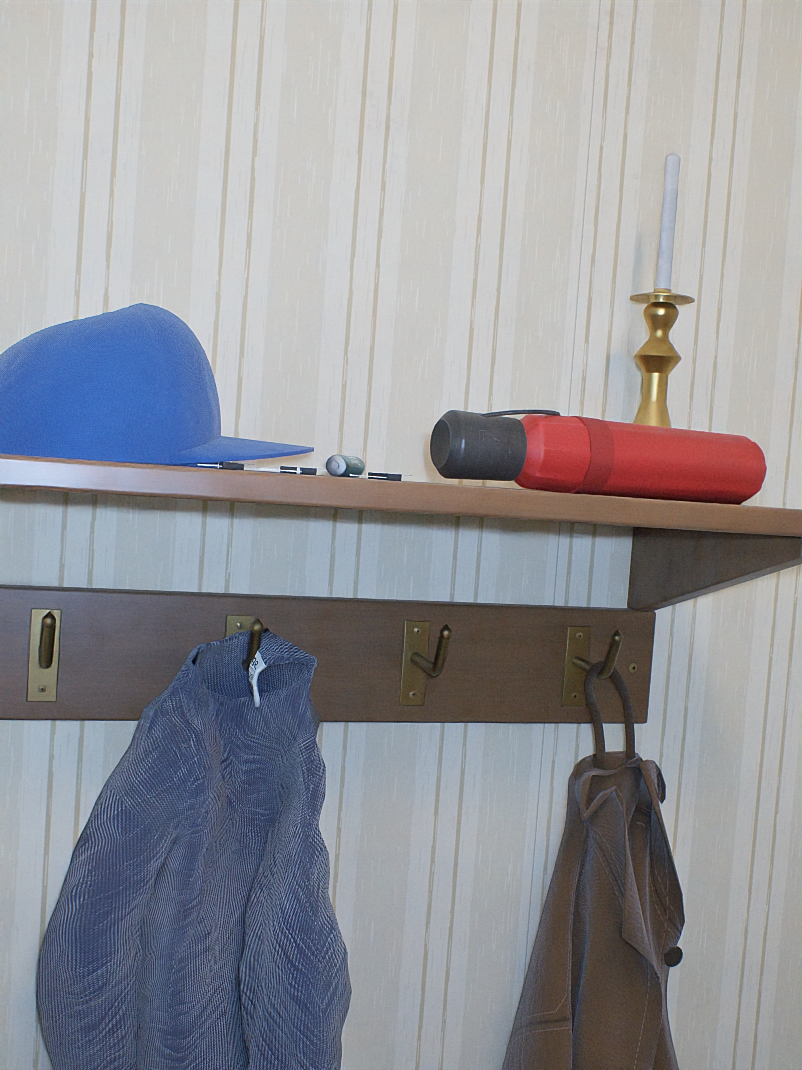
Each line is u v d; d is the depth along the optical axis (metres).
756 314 1.087
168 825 0.852
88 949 0.842
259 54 0.938
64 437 0.718
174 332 0.772
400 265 0.985
